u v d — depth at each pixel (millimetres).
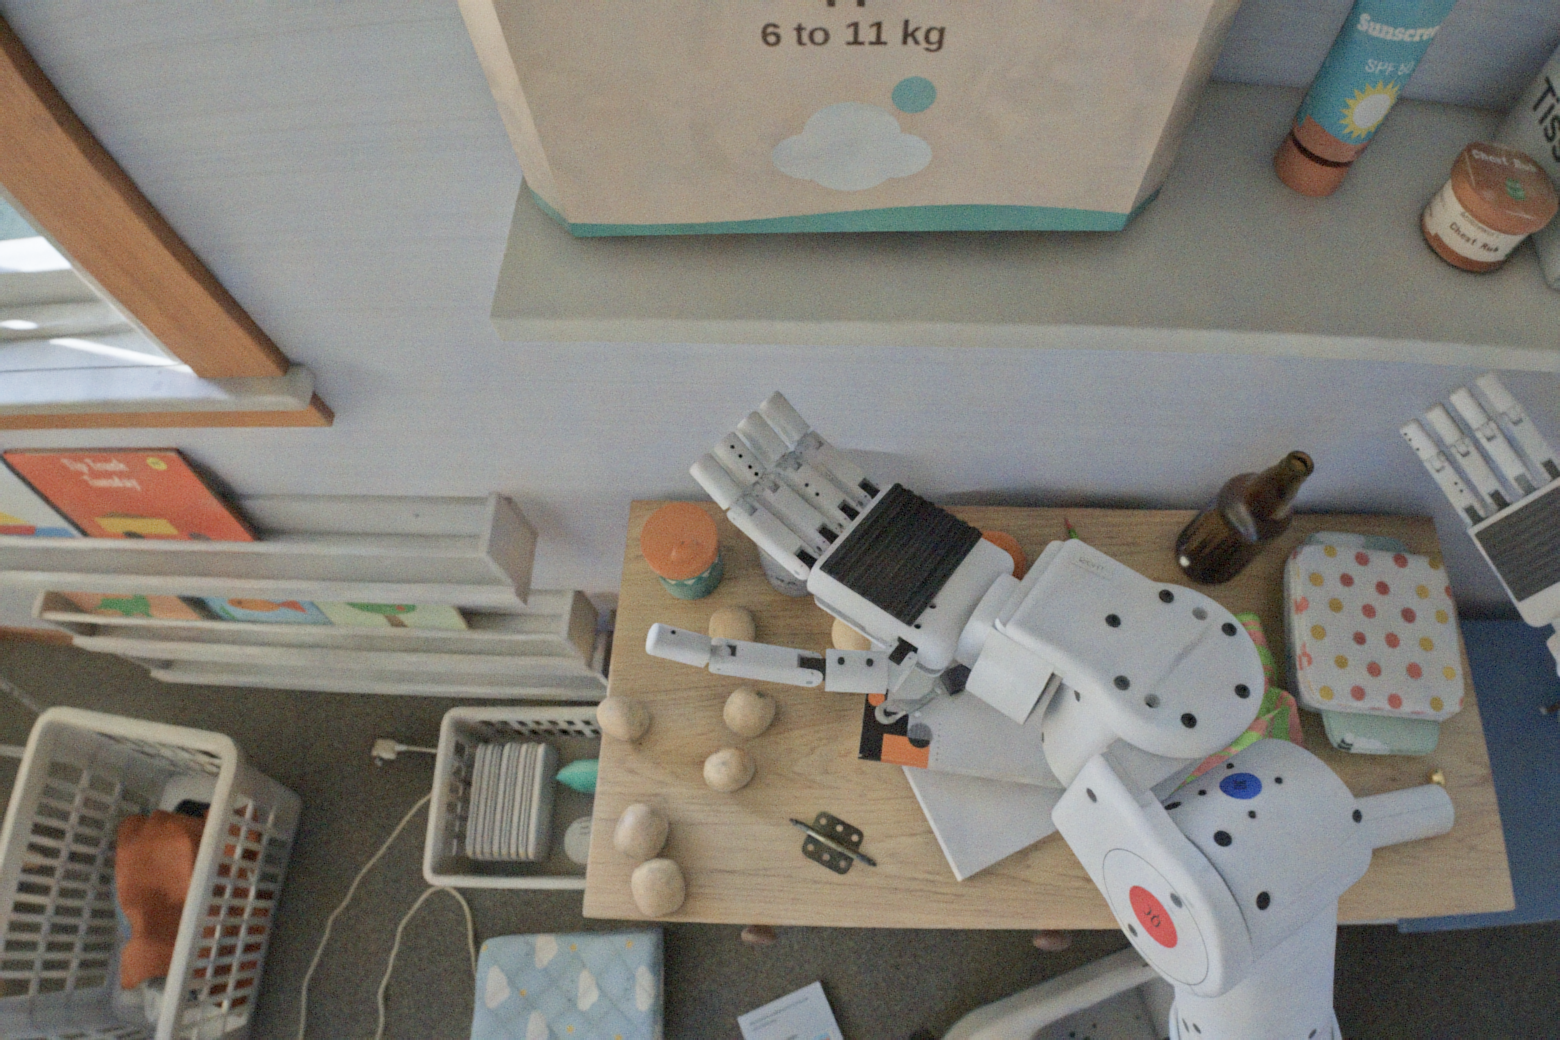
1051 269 421
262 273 649
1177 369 747
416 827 1577
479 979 1435
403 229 607
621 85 327
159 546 960
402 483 988
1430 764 850
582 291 418
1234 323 409
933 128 349
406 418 853
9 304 777
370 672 1560
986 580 452
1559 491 545
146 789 1547
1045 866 819
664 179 372
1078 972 1238
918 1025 1447
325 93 496
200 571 1076
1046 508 966
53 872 1528
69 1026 1307
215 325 680
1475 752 853
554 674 1441
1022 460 905
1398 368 730
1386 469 899
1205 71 338
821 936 1505
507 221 601
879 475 943
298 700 1670
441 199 581
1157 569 936
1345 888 363
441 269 648
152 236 580
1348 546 914
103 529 1045
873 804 843
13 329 767
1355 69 374
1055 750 435
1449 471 595
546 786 1536
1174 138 368
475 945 1497
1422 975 1455
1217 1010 384
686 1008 1459
